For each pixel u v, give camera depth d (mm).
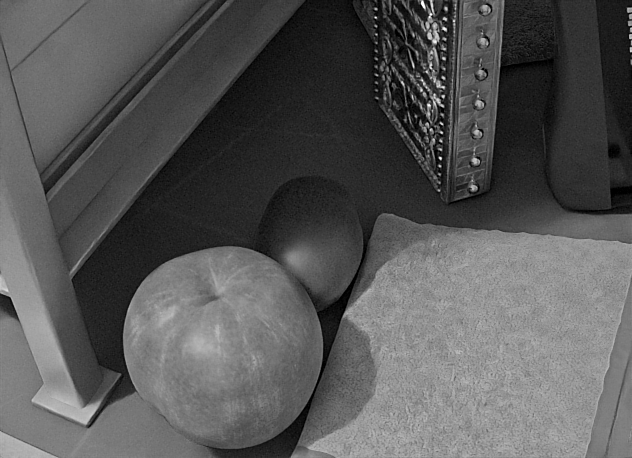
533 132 580
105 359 472
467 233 515
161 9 478
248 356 383
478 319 468
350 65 635
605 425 421
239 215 540
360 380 444
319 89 618
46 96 412
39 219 379
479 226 526
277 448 433
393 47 551
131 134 457
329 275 457
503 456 413
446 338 461
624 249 501
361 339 458
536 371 444
